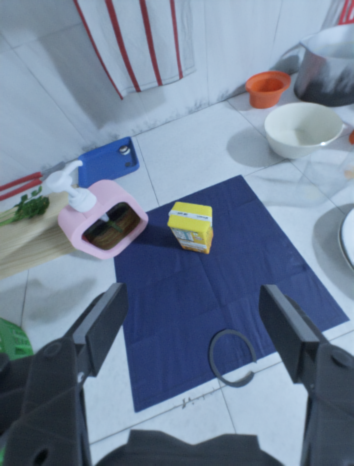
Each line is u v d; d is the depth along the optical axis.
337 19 0.468
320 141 0.359
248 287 0.273
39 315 0.312
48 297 0.325
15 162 0.481
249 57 0.469
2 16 0.292
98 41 0.300
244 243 0.308
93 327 0.068
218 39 0.415
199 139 0.468
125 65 0.338
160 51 0.330
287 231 0.305
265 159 0.394
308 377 0.060
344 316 0.235
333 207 0.311
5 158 0.465
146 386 0.236
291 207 0.326
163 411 0.222
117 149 0.506
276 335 0.080
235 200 0.354
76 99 0.415
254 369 0.226
